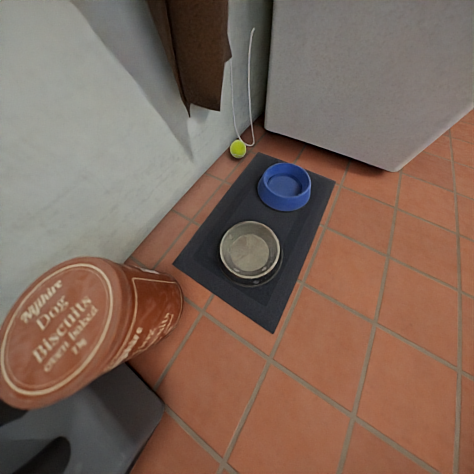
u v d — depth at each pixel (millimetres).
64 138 207
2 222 190
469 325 311
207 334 331
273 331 324
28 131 176
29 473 148
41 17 146
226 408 275
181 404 280
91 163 249
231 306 354
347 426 257
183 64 230
